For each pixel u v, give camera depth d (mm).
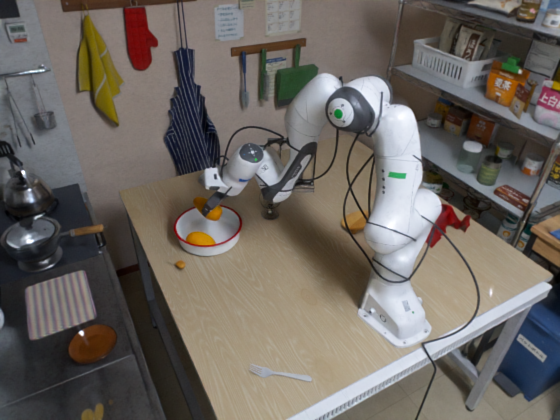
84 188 2172
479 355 2062
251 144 1247
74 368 1133
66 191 1929
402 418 1906
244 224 1632
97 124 2040
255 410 1048
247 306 1310
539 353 1846
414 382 2048
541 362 1852
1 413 1033
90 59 1859
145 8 1857
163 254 1488
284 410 1049
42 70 1775
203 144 2261
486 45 1845
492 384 2048
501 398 1992
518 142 2092
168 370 2071
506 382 2016
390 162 1023
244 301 1326
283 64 2355
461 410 1941
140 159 2241
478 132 2159
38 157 1985
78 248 1627
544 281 1426
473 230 1632
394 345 1202
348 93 973
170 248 1514
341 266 1459
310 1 2236
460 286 1396
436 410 1939
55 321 1251
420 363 1188
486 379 1786
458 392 2011
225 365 1145
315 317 1281
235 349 1186
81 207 1835
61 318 1260
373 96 1005
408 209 1043
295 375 1121
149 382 1101
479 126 2144
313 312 1296
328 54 2462
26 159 1964
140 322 2297
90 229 1510
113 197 2281
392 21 2559
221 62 2176
